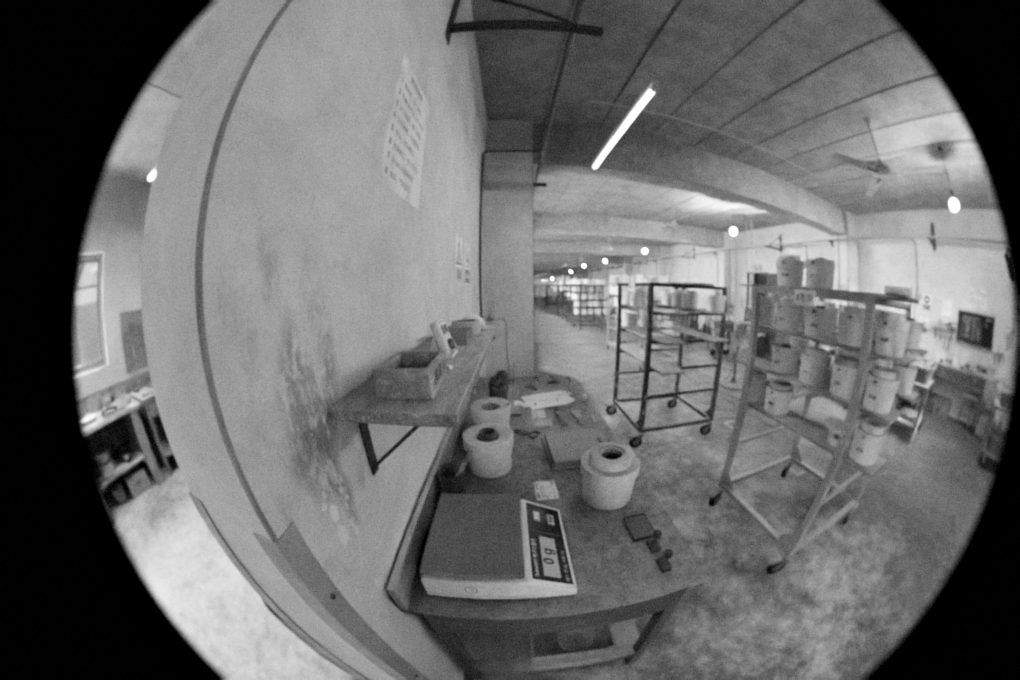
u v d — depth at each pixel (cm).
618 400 326.2
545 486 92.7
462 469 82.6
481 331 111.3
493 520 62.1
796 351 121.9
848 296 75.6
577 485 93.0
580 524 73.6
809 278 104.7
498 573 45.6
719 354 248.7
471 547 52.4
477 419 123.0
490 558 49.7
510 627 46.2
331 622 20.5
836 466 74.3
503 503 69.0
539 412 155.6
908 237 174.0
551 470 101.6
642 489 87.8
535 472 101.3
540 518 68.8
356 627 23.4
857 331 77.4
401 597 39.2
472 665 51.9
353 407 37.5
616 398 322.2
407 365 53.2
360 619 25.6
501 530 58.8
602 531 70.0
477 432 104.4
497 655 60.0
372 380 50.5
